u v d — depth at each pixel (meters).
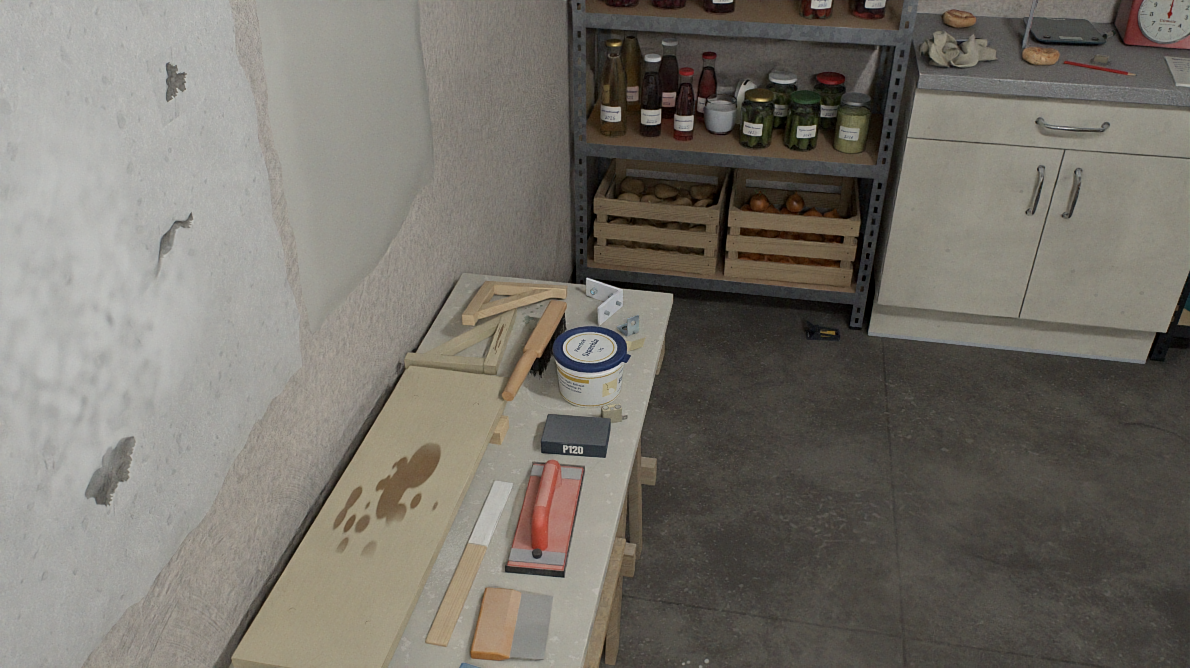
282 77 1.242
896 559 2.343
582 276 3.215
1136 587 2.272
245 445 1.258
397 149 1.639
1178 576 2.299
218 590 1.230
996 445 2.679
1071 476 2.578
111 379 0.973
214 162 1.111
